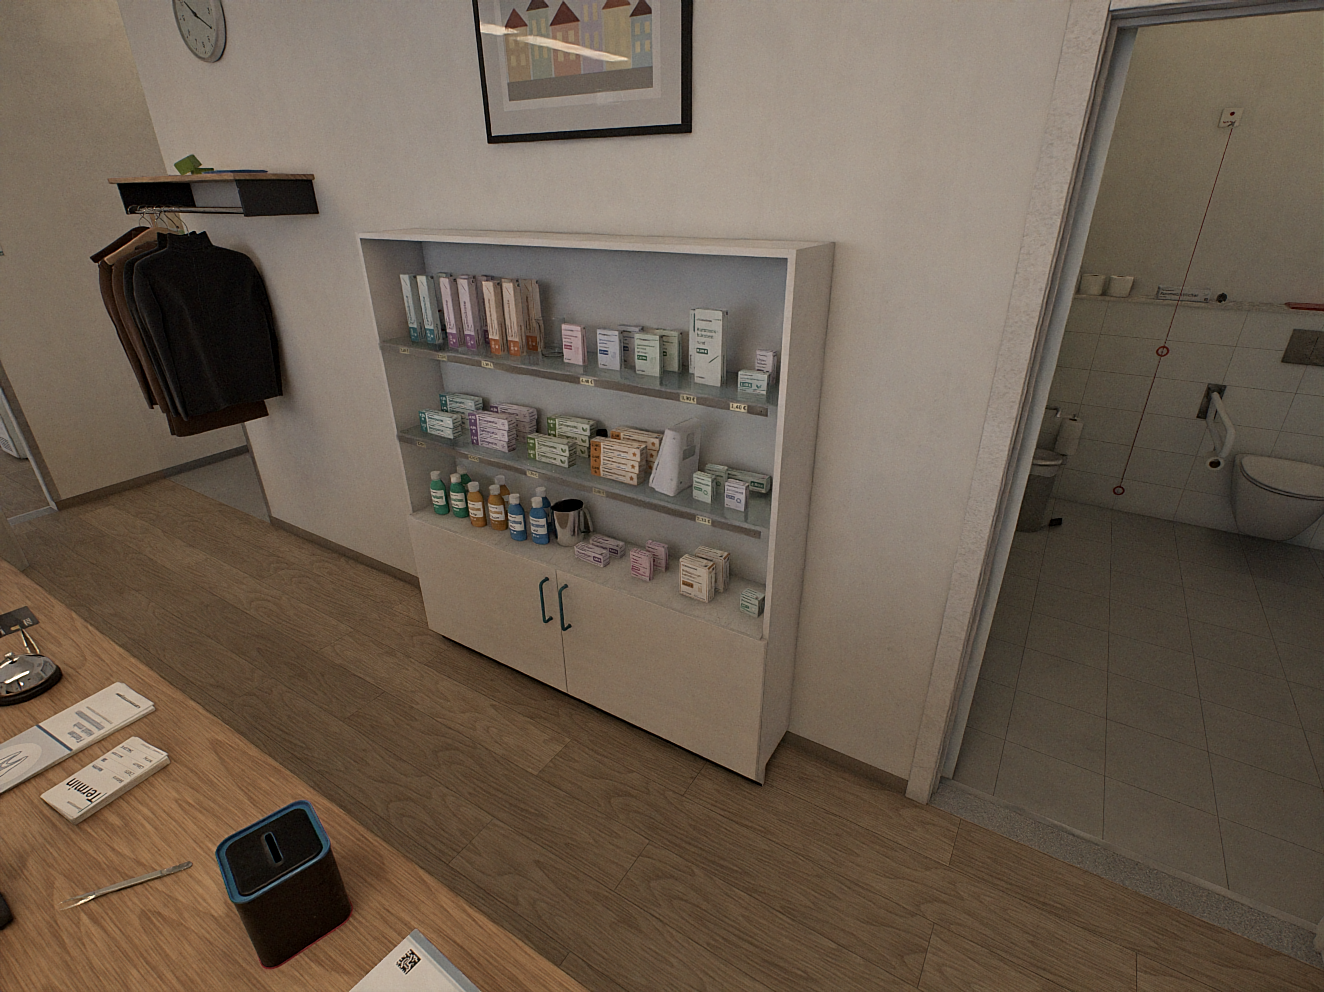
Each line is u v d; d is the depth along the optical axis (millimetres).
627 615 2057
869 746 2086
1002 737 2290
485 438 2215
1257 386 3338
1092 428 3801
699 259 1760
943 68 1333
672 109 1641
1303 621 2881
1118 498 3863
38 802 781
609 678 2224
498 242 1799
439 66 1988
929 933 1688
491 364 1964
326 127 2345
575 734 2318
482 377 2379
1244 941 1659
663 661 2049
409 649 2752
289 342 2991
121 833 743
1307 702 2428
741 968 1616
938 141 1385
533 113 1854
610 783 2125
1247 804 2030
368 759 2220
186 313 2671
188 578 3267
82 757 844
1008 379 1473
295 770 2179
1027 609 2982
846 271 1583
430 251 2281
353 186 2384
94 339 3937
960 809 2026
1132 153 3388
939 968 1612
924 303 1518
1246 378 3350
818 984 1582
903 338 1571
